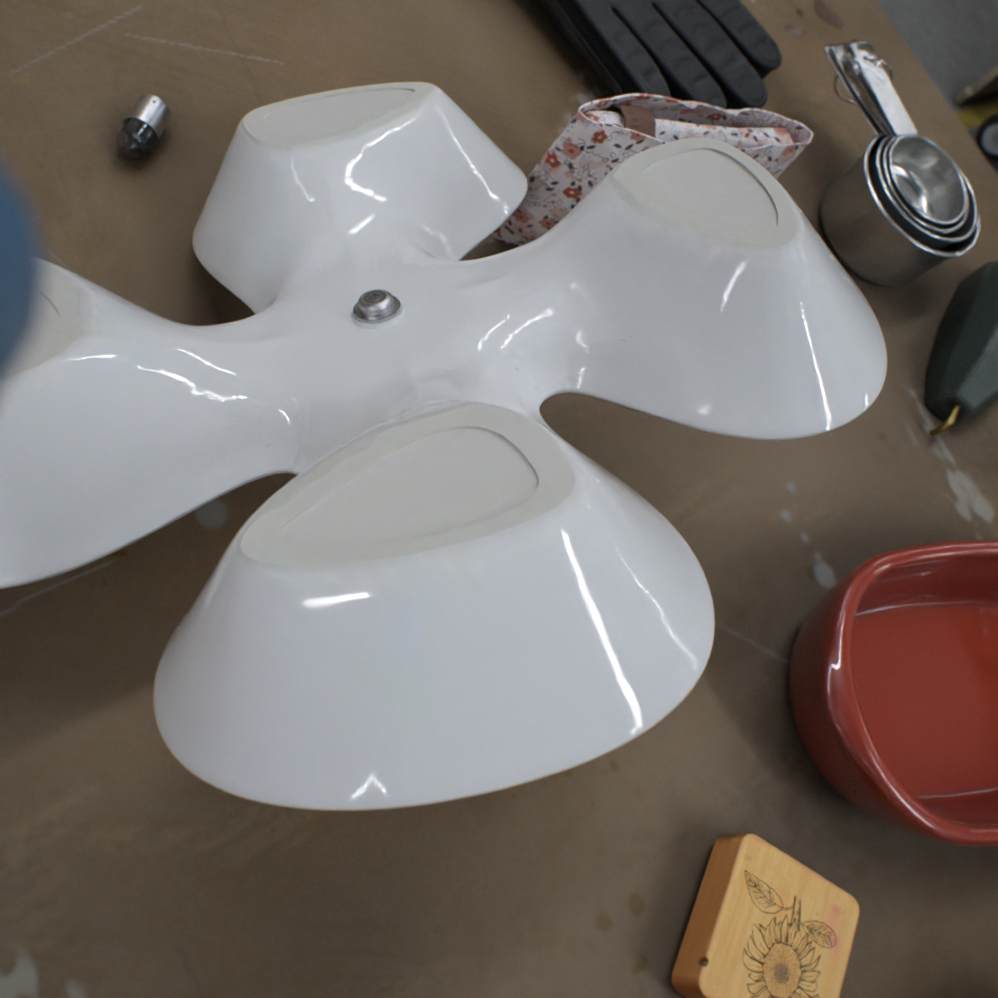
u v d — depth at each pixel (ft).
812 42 2.266
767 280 0.983
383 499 0.776
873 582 1.632
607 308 1.068
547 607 0.744
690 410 1.028
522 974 1.270
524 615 0.741
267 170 1.259
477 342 1.057
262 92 1.603
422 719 0.740
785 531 1.711
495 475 0.784
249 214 1.280
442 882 1.272
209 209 1.364
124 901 1.125
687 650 0.803
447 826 1.300
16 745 1.137
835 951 1.360
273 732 0.751
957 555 1.621
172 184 1.478
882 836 1.565
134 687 1.209
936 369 1.975
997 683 1.760
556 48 1.918
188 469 1.007
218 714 0.766
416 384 0.995
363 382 1.019
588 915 1.332
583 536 0.753
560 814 1.367
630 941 1.342
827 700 1.401
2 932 1.069
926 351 2.034
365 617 0.728
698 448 1.700
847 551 1.752
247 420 1.028
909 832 1.442
